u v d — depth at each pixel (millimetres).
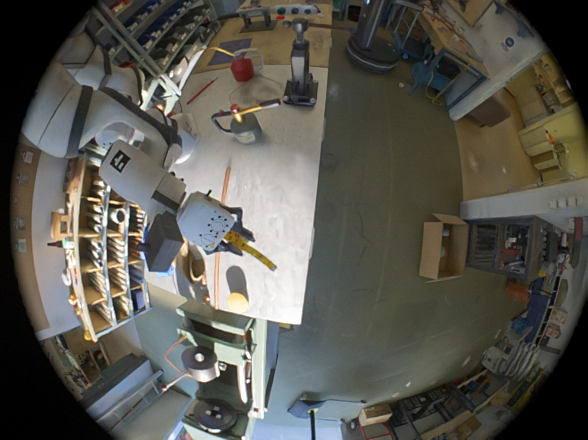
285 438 1185
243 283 540
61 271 415
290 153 567
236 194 559
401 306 1353
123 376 706
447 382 1243
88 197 711
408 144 1449
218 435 283
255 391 594
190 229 298
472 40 668
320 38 610
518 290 1058
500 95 1568
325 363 1315
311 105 573
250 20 584
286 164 565
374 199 1414
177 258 530
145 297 1255
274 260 546
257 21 618
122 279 1005
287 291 539
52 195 360
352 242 1392
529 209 561
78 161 523
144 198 215
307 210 556
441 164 1439
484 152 1460
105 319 716
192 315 520
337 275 1375
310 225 553
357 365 1310
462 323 1322
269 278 542
